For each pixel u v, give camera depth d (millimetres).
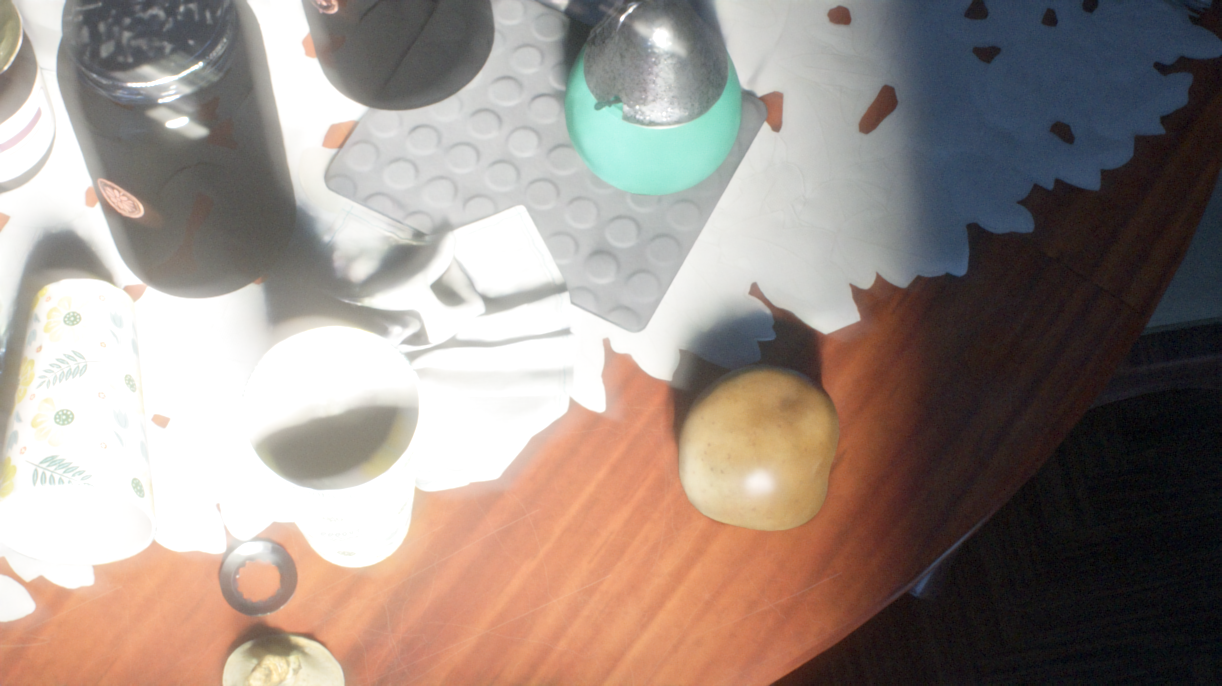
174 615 1113
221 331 1187
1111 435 2033
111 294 1136
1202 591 1963
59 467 1054
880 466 1162
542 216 1220
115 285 1198
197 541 1131
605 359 1186
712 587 1128
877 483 1157
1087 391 1188
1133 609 1954
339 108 1254
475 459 1149
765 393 1107
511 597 1123
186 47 1025
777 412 1098
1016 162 1250
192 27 1030
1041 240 1228
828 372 1186
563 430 1167
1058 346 1197
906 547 1141
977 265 1219
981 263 1220
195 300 1195
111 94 1027
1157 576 1969
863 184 1240
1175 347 1573
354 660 1105
